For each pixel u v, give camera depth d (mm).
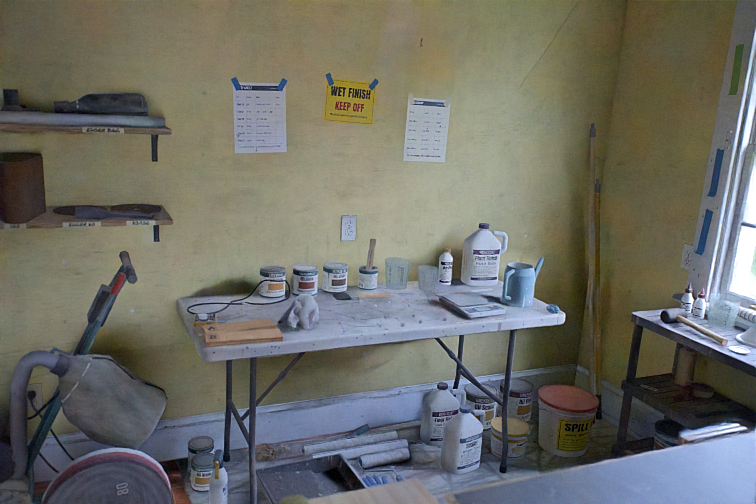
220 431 3109
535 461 3206
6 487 2406
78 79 2562
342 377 3319
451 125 3223
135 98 2445
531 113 3382
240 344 2409
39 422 2806
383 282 3282
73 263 2709
